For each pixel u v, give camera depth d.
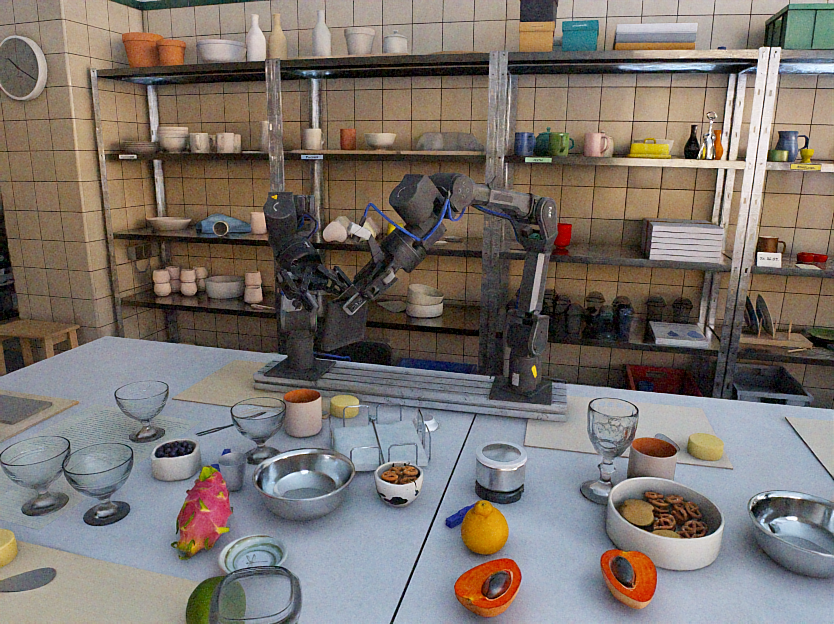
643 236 2.668
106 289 3.109
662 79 2.621
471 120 2.881
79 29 2.781
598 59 2.441
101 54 2.931
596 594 0.785
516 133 2.470
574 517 0.958
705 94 2.593
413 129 2.962
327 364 1.508
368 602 0.768
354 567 0.835
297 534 0.907
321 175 3.134
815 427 1.276
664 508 0.951
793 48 2.122
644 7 2.567
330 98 3.030
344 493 0.954
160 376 1.546
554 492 1.031
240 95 3.151
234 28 3.068
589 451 1.169
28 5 2.713
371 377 1.440
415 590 0.791
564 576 0.820
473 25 2.769
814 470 1.102
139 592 0.769
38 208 2.985
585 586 0.800
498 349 3.121
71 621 0.714
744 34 2.493
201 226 3.193
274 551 0.849
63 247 3.004
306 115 3.086
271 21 3.009
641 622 0.735
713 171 2.660
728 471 1.101
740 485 1.052
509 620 0.739
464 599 0.729
